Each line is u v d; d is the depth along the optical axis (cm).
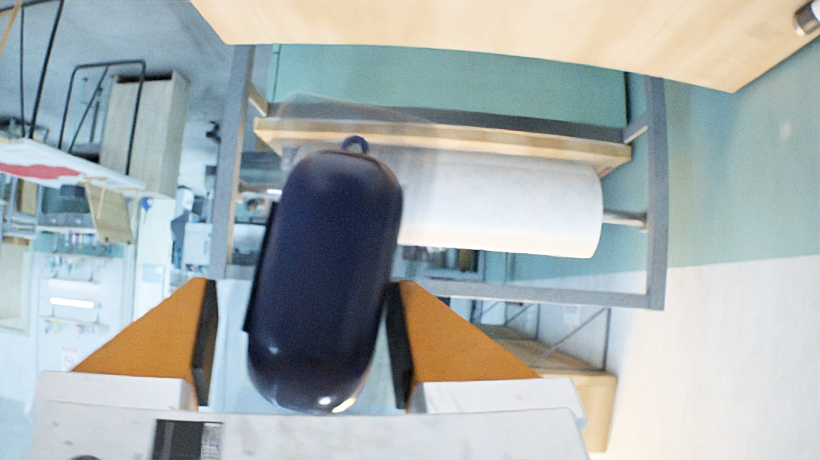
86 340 626.3
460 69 129.8
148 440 7.0
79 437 6.8
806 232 54.9
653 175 92.0
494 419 7.7
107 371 9.7
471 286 94.3
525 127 113.8
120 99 335.0
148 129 332.4
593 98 126.8
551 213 93.4
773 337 62.0
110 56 303.9
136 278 637.6
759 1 44.8
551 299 93.1
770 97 62.4
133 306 635.5
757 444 61.6
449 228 96.6
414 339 11.0
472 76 129.5
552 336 202.7
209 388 10.9
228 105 98.5
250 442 7.1
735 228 75.3
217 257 97.8
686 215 94.8
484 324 321.9
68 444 6.7
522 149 129.5
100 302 625.8
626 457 113.3
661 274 91.2
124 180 295.3
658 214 91.6
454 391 9.8
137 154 332.5
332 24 71.4
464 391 9.8
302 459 7.0
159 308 11.1
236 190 100.2
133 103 334.0
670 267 101.6
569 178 94.7
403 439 7.4
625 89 129.9
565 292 92.9
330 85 132.2
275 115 118.2
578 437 7.5
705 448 77.5
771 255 63.9
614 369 130.7
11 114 420.3
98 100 365.4
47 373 9.2
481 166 96.8
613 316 135.8
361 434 7.4
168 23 261.3
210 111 427.2
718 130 80.6
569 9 59.3
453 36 72.2
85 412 7.1
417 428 7.5
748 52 57.6
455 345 10.9
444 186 95.0
